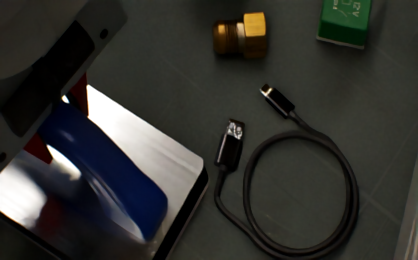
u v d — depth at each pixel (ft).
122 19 2.537
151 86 2.997
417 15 3.087
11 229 2.860
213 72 3.015
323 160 2.943
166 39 3.043
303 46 3.047
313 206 2.902
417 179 2.386
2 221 2.867
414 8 3.093
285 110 2.957
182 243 2.861
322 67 3.029
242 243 2.865
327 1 2.955
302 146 2.954
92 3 2.405
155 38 3.043
